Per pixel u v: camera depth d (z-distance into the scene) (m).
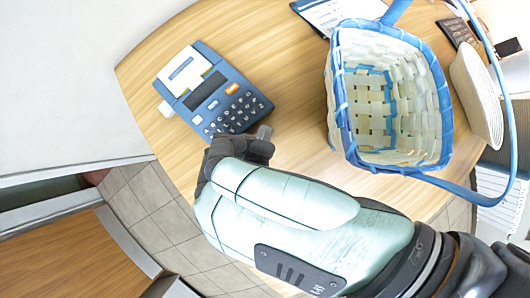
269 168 0.072
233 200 0.070
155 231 1.128
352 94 0.246
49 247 0.318
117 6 0.152
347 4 0.227
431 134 0.161
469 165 0.224
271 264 0.063
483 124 0.159
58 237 0.474
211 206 0.073
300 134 0.260
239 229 0.067
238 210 0.069
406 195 0.247
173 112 0.269
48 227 0.428
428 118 0.165
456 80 0.200
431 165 0.134
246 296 1.095
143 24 0.241
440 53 0.218
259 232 0.063
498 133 0.146
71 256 0.478
